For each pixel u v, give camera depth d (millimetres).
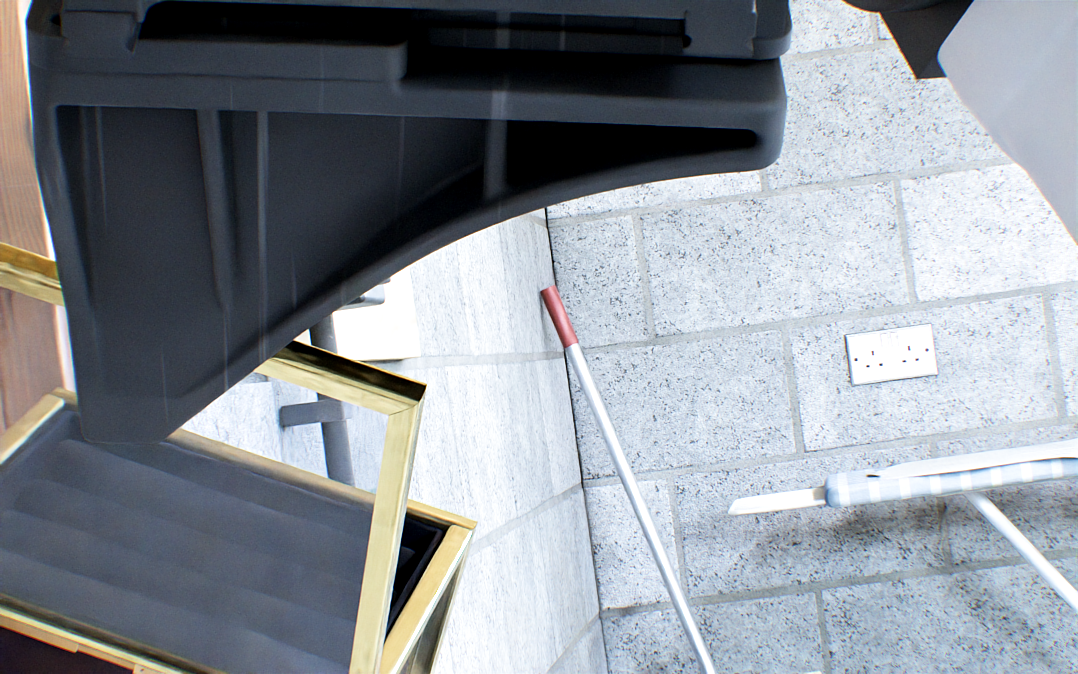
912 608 4148
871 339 4148
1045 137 527
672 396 4199
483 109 320
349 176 347
